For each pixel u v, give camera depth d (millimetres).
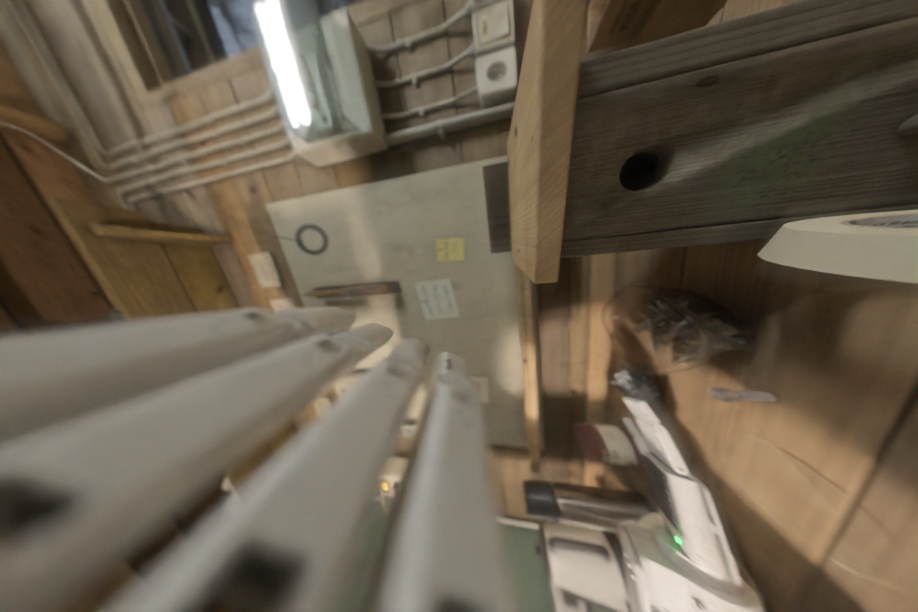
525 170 131
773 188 118
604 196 132
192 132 527
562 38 78
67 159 625
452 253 466
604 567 486
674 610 161
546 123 92
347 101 383
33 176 577
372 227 486
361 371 630
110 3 477
